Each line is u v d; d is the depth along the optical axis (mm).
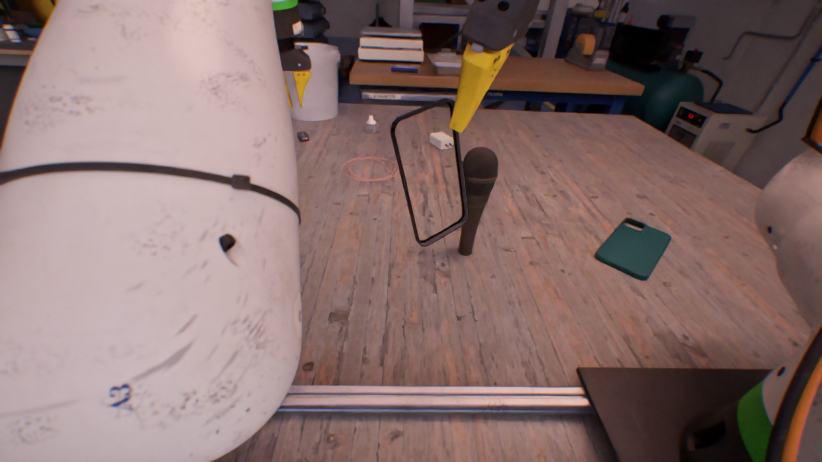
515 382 379
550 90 1375
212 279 130
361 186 727
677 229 648
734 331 453
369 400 335
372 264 527
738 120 2592
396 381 374
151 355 115
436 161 849
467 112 345
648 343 430
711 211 709
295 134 952
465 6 2258
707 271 551
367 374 379
